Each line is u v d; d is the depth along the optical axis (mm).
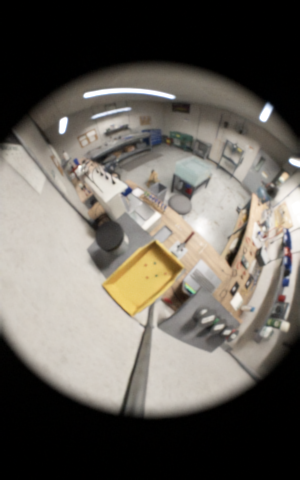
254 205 1063
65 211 345
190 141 2595
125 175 2468
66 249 199
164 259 317
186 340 217
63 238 213
